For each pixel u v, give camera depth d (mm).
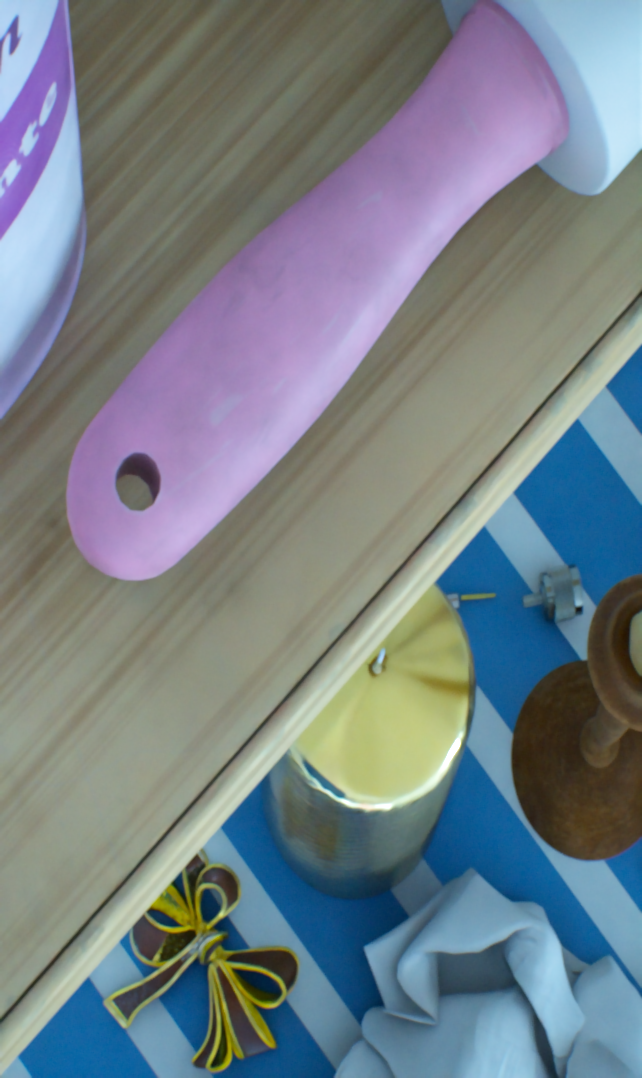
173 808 522
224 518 535
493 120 518
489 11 520
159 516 500
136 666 528
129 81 554
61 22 445
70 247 514
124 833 521
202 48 557
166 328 543
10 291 487
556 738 948
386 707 811
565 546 975
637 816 949
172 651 529
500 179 523
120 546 499
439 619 826
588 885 949
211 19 558
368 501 537
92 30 556
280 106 555
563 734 947
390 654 811
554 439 559
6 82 424
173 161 551
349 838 854
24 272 488
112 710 526
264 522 535
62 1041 929
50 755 523
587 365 546
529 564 973
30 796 521
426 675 817
